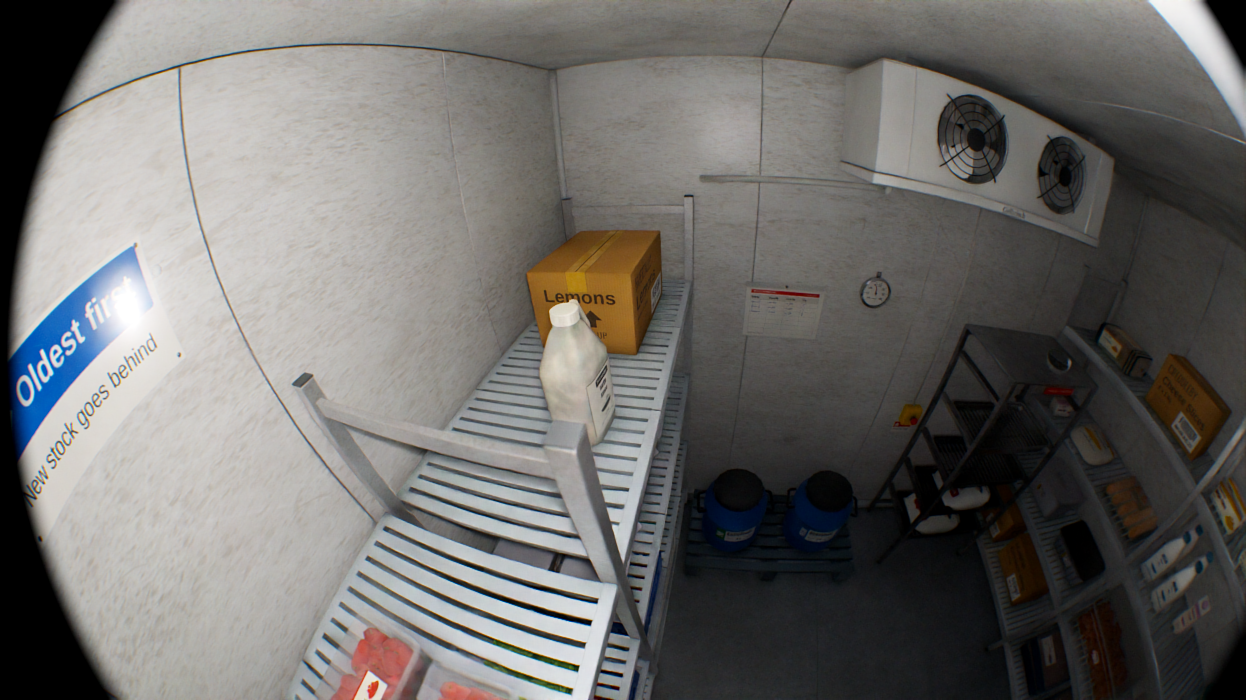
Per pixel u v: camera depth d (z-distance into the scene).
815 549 1.598
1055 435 1.034
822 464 1.805
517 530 0.513
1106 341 0.799
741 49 0.779
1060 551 0.854
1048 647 0.673
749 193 1.124
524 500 0.562
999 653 0.951
